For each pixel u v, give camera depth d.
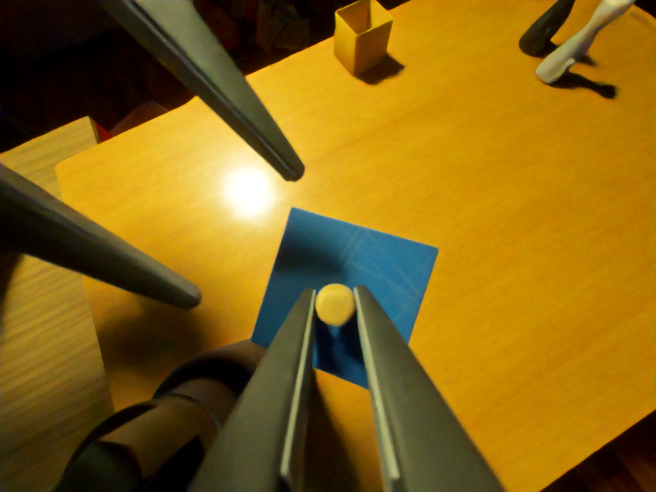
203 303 0.325
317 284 0.106
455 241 0.328
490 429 0.266
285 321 0.081
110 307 0.331
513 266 0.315
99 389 0.375
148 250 0.352
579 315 0.294
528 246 0.321
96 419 0.364
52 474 0.347
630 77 0.387
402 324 0.099
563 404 0.269
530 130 0.371
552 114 0.376
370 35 0.368
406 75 0.416
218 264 0.339
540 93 0.389
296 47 1.128
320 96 0.414
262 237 0.347
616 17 0.307
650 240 0.314
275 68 0.439
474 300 0.306
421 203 0.347
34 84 1.189
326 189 0.363
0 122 1.130
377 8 0.381
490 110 0.385
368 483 0.259
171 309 0.325
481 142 0.370
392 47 0.436
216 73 0.064
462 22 0.443
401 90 0.407
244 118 0.068
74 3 1.099
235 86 0.066
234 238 0.349
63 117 1.116
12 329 0.411
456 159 0.364
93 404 0.370
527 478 0.253
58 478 0.345
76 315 0.411
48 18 1.099
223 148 0.395
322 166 0.374
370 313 0.080
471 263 0.319
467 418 0.271
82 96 1.147
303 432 0.053
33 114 1.132
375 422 0.054
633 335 0.284
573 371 0.277
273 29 1.111
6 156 0.519
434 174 0.359
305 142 0.389
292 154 0.076
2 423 0.370
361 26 0.418
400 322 0.099
